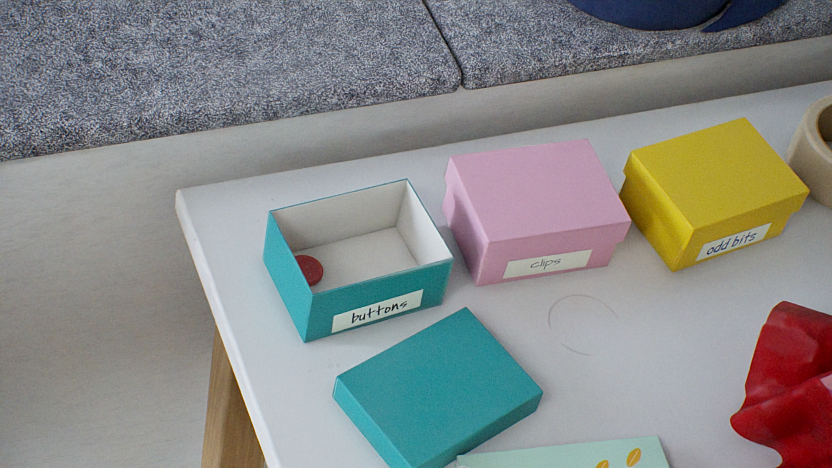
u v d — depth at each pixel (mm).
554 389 1005
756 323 1078
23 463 1315
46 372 1225
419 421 940
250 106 1057
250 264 1033
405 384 957
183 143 1075
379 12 1146
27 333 1176
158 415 1339
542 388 1004
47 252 1110
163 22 1096
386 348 1004
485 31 1153
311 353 990
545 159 1076
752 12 1216
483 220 1024
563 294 1064
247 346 985
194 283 1208
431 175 1122
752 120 1229
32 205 1065
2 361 1191
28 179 1043
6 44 1052
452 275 1058
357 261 1049
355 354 996
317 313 974
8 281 1119
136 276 1173
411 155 1132
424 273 996
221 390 1180
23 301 1144
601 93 1220
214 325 1264
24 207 1063
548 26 1170
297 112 1078
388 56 1114
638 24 1183
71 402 1271
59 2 1091
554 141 1170
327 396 969
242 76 1071
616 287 1078
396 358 970
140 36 1081
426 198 1105
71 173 1055
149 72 1058
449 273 1011
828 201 1167
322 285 1029
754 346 1062
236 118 1058
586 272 1082
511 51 1142
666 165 1094
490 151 1071
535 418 986
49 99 1023
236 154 1106
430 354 977
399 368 965
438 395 956
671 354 1044
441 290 1023
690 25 1198
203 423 1378
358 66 1100
